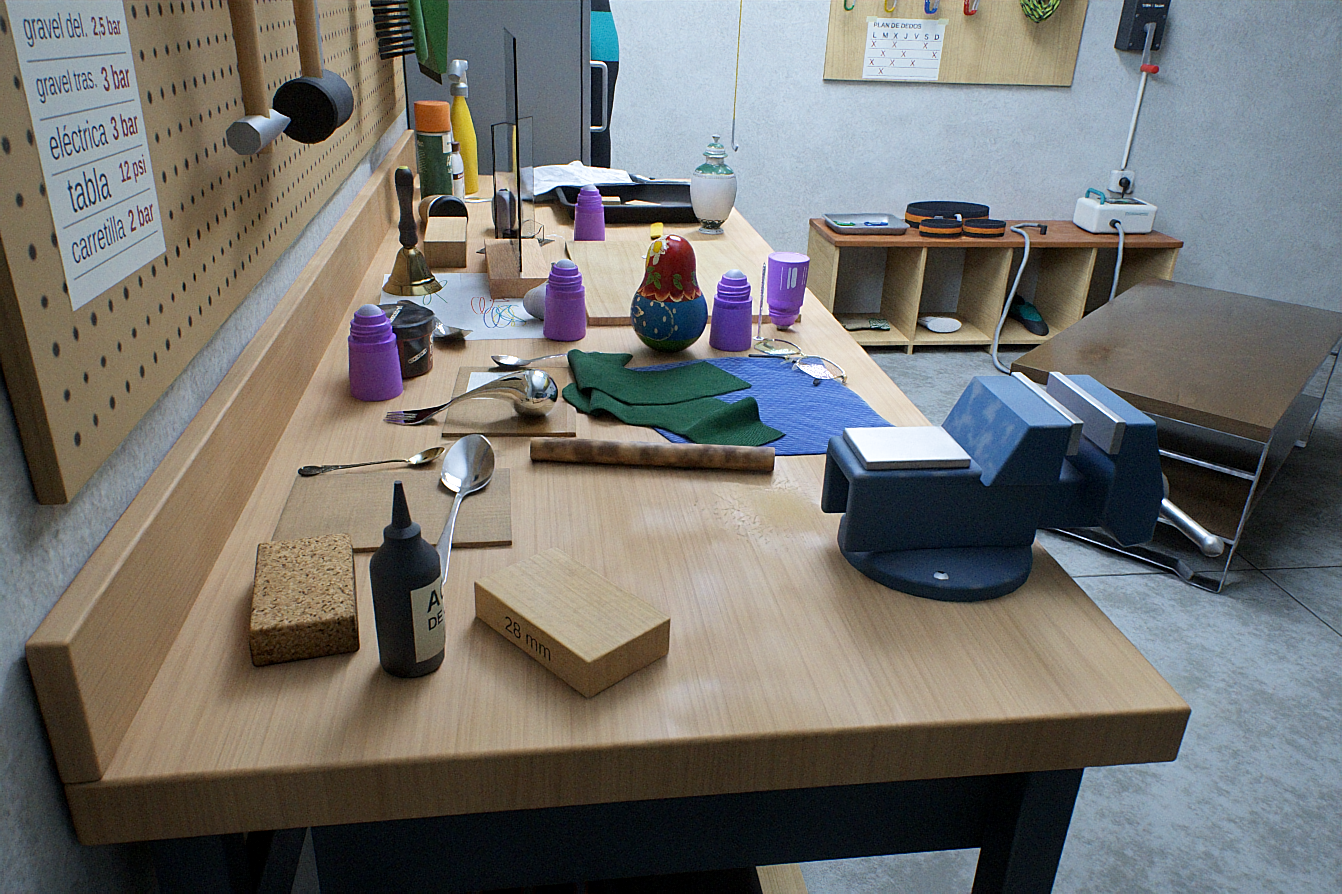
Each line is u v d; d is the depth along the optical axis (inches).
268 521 31.06
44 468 20.04
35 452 19.88
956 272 166.48
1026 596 29.02
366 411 39.03
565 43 85.41
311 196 44.04
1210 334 112.95
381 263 58.53
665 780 23.31
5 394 19.40
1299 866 66.35
